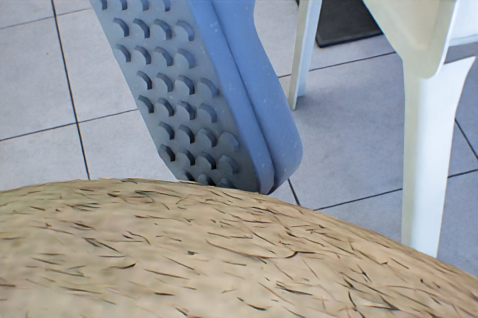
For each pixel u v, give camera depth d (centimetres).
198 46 12.0
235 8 12.1
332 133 171.7
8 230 9.1
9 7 202.3
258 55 12.6
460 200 159.7
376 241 10.3
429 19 124.9
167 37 12.2
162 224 9.2
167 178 166.9
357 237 10.1
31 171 170.0
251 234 9.3
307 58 171.0
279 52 187.1
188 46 12.2
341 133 171.6
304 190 163.3
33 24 197.8
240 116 12.5
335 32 188.9
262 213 10.0
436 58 114.8
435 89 121.7
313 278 8.7
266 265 8.8
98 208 9.5
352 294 8.7
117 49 13.1
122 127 175.9
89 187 10.4
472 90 177.0
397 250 10.2
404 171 133.0
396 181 163.3
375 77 180.8
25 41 194.3
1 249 8.8
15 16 200.1
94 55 189.9
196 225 9.3
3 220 9.4
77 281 8.3
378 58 184.3
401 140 169.6
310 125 173.4
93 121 177.4
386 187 162.6
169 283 8.3
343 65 183.5
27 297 8.1
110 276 8.4
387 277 9.2
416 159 128.4
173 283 8.3
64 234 9.0
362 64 183.4
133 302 8.1
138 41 12.8
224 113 12.5
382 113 174.4
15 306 8.1
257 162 12.9
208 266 8.6
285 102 13.1
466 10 113.7
